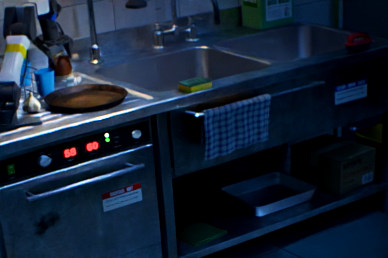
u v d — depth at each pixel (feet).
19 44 9.513
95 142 9.755
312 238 12.516
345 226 12.777
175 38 12.311
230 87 10.343
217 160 10.748
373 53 11.388
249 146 10.931
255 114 10.449
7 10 9.595
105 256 10.533
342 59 11.129
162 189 10.555
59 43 10.595
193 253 11.262
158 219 10.730
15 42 9.527
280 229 12.821
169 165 10.442
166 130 10.197
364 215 13.049
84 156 9.760
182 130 10.262
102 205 10.188
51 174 9.635
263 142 11.030
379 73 11.638
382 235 12.459
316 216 13.119
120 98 10.128
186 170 10.553
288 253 12.177
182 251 11.312
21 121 9.569
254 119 10.477
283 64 10.938
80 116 9.700
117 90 10.305
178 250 11.342
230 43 12.192
